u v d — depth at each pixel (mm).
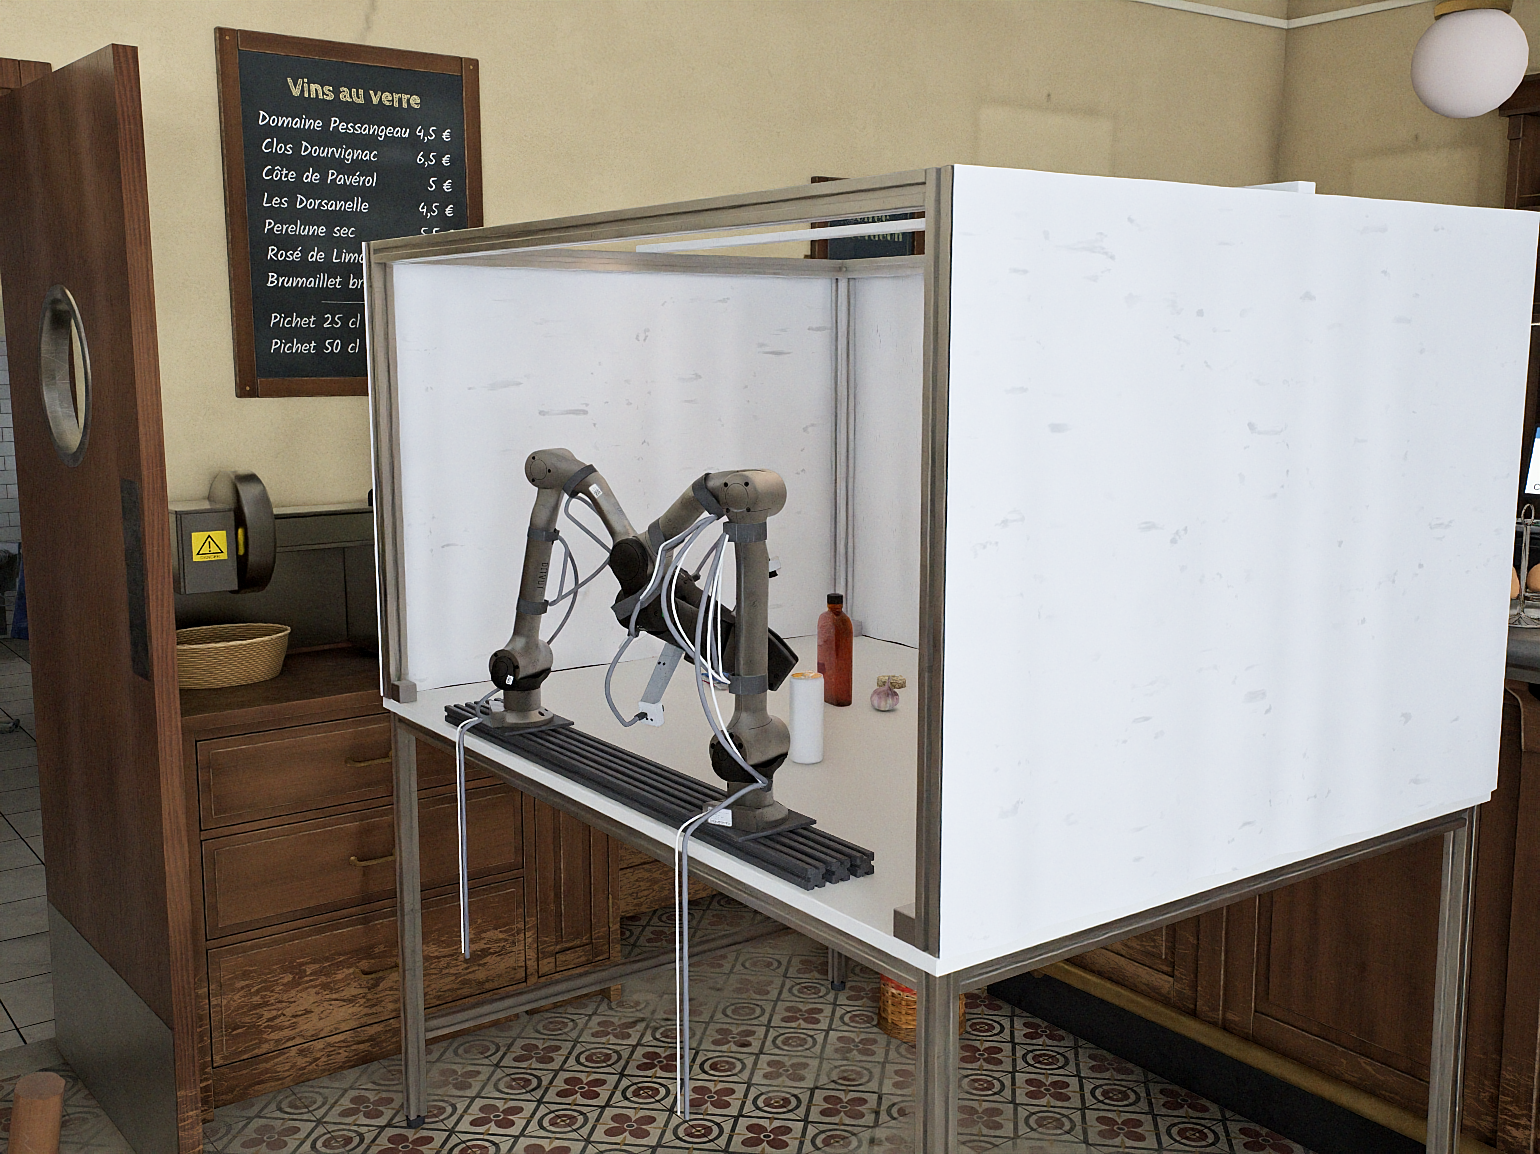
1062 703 1817
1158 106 5197
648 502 3364
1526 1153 2712
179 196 3370
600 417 3262
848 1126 3152
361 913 3323
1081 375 1765
